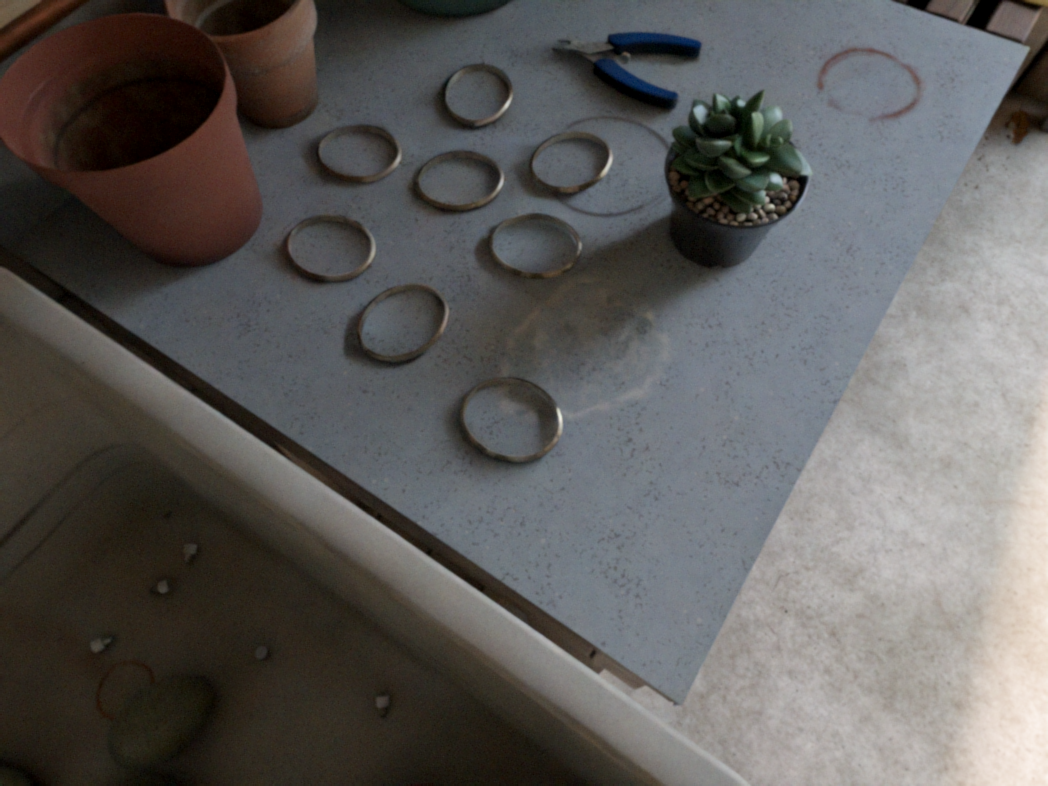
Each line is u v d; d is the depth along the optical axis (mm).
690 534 402
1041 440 1272
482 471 421
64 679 615
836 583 1168
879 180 514
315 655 618
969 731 1071
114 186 394
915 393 1317
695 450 425
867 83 557
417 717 595
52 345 396
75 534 602
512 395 443
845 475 1249
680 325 464
